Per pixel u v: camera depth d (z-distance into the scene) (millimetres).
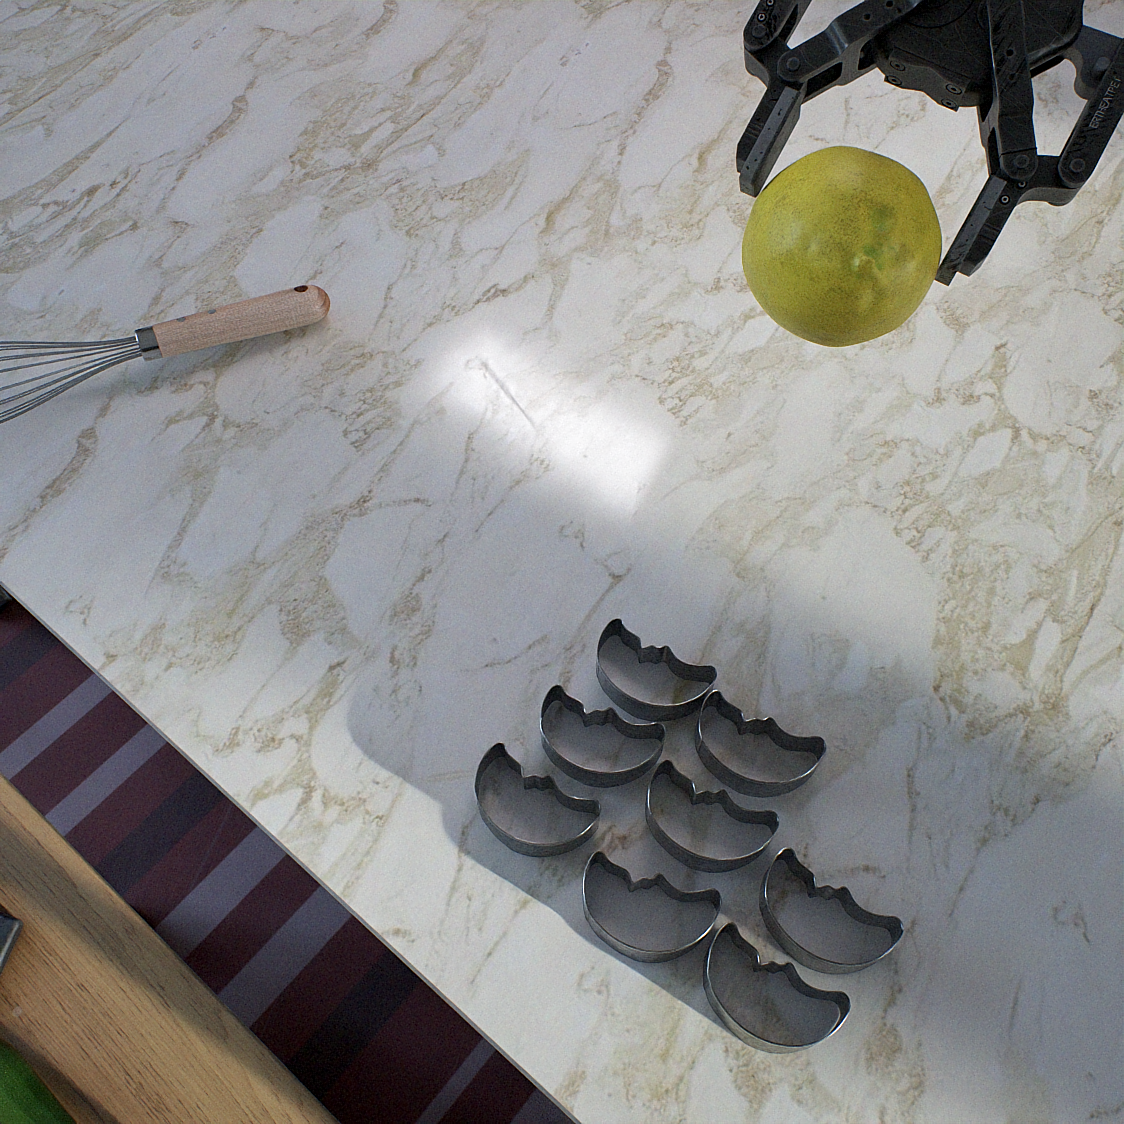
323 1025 1364
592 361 788
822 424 755
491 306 819
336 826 600
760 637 664
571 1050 538
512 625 669
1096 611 673
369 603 678
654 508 717
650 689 645
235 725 633
